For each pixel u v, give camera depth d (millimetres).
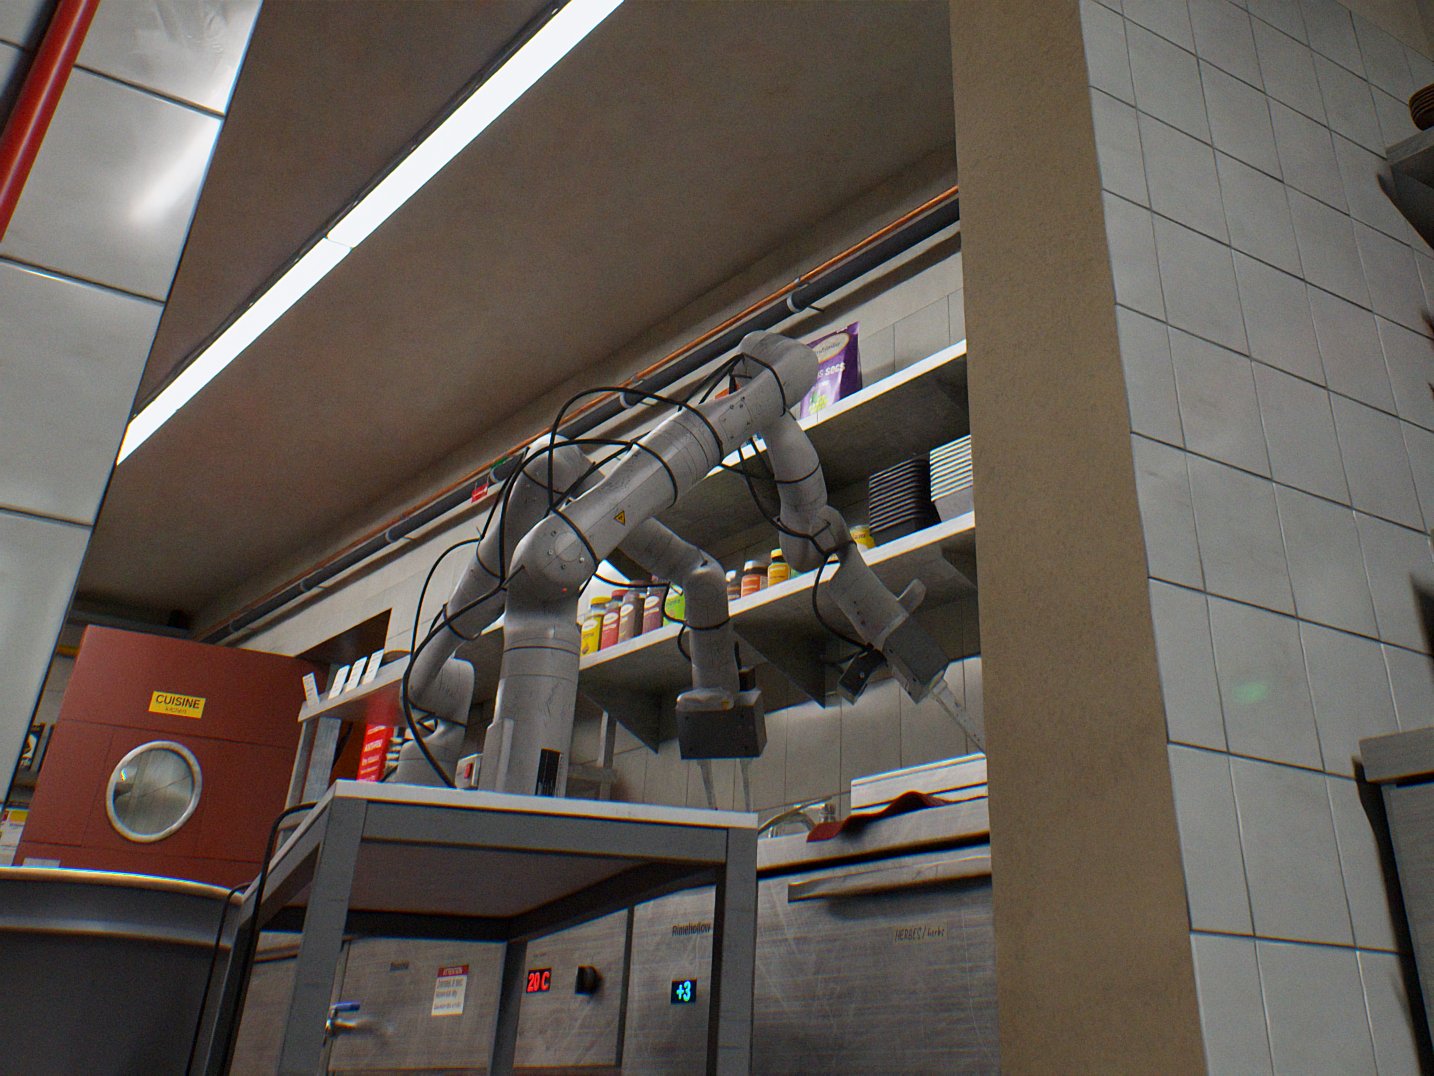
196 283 4365
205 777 5547
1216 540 1561
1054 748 1478
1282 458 1710
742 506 3579
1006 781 1512
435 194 3918
